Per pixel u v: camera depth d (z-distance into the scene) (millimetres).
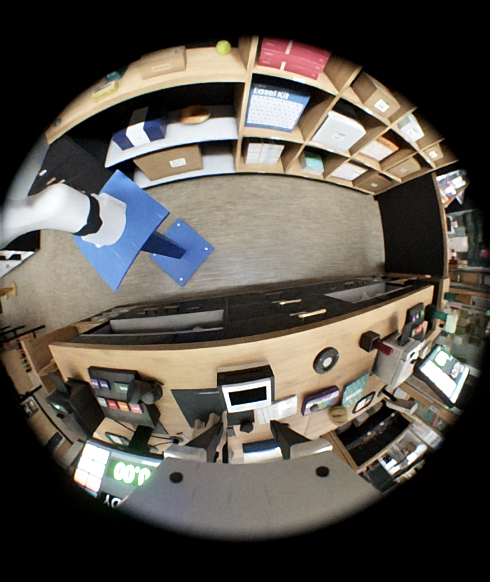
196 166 886
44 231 818
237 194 1122
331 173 939
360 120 424
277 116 481
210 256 1179
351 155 656
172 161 755
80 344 303
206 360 329
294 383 375
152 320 691
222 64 183
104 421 329
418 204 668
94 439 184
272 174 1104
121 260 362
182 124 540
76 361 283
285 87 293
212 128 573
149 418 283
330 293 792
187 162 813
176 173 909
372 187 1036
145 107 380
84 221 206
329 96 279
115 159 520
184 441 378
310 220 1228
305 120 514
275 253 1237
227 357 334
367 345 351
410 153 392
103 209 252
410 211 779
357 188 1114
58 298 990
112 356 298
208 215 1124
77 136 240
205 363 330
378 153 588
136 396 239
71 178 434
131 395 235
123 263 364
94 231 251
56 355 266
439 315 371
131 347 321
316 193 1193
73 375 286
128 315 756
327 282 1213
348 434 982
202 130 568
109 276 362
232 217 1150
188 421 356
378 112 248
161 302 1182
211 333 457
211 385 342
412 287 577
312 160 933
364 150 609
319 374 383
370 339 341
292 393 382
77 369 286
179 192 1058
